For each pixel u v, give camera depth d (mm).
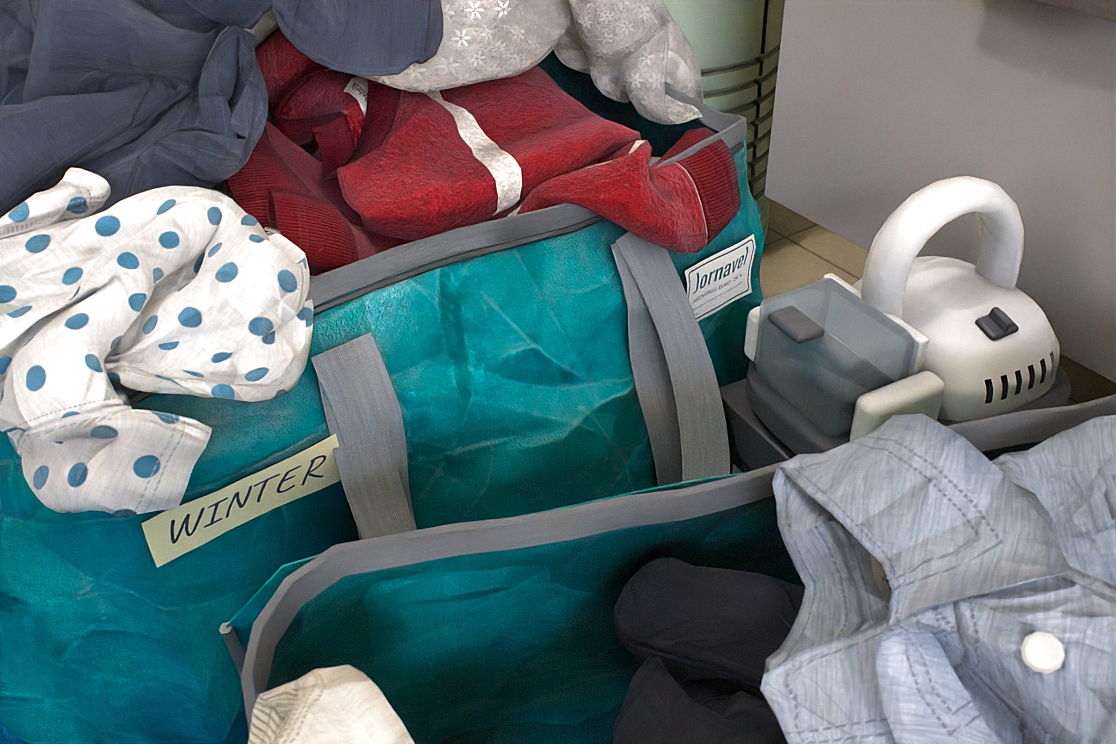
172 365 486
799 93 826
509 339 611
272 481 539
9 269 487
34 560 548
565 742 550
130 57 564
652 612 383
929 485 327
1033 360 630
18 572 556
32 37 624
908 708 303
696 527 420
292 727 279
